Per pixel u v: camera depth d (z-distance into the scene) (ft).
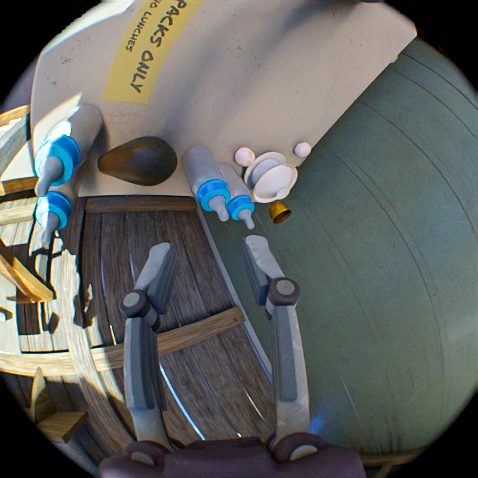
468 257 0.364
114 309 1.575
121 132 0.455
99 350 1.096
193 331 1.907
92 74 0.174
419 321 0.690
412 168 0.703
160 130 0.550
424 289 0.695
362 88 0.590
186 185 0.915
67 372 0.648
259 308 2.170
